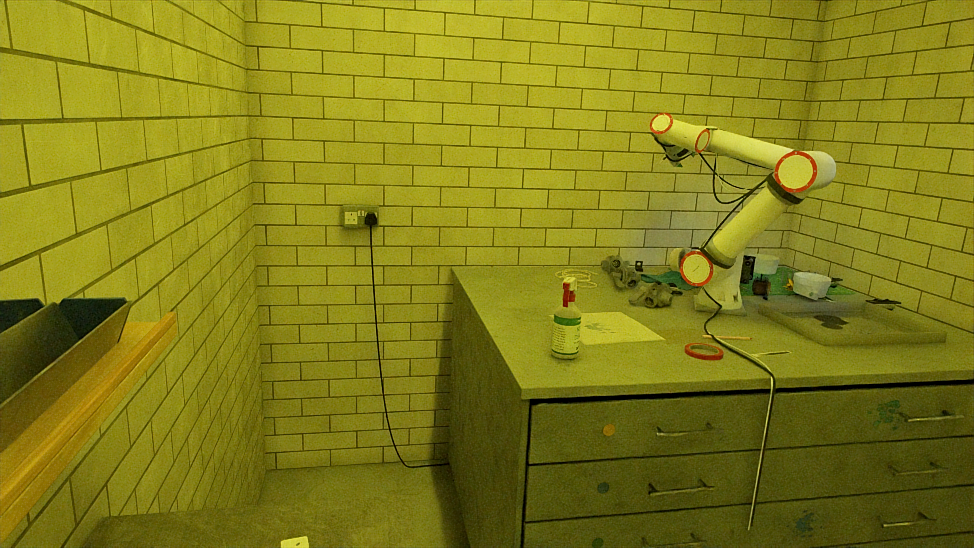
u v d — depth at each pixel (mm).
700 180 2850
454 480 2650
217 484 1865
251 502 2425
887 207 2447
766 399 1624
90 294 1004
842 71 2672
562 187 2734
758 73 2776
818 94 2814
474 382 2158
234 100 2144
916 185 2318
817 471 1717
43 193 858
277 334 2656
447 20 2474
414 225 2652
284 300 2626
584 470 1572
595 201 2779
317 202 2553
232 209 2101
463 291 2321
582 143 2702
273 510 1067
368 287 2680
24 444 487
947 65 2193
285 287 2613
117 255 1116
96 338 608
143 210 1249
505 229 2732
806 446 1698
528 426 1624
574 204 2764
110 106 1088
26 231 814
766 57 2764
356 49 2437
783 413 1646
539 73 2594
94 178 1022
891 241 2429
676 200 2852
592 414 1536
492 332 1853
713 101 2768
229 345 2043
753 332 1961
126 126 1161
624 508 1624
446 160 2610
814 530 1768
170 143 1427
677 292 2352
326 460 2842
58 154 901
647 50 2656
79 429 514
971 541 1900
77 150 961
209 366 1776
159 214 1347
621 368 1624
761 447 1660
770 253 3014
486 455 1953
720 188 2879
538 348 1740
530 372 1572
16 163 792
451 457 2738
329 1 2377
